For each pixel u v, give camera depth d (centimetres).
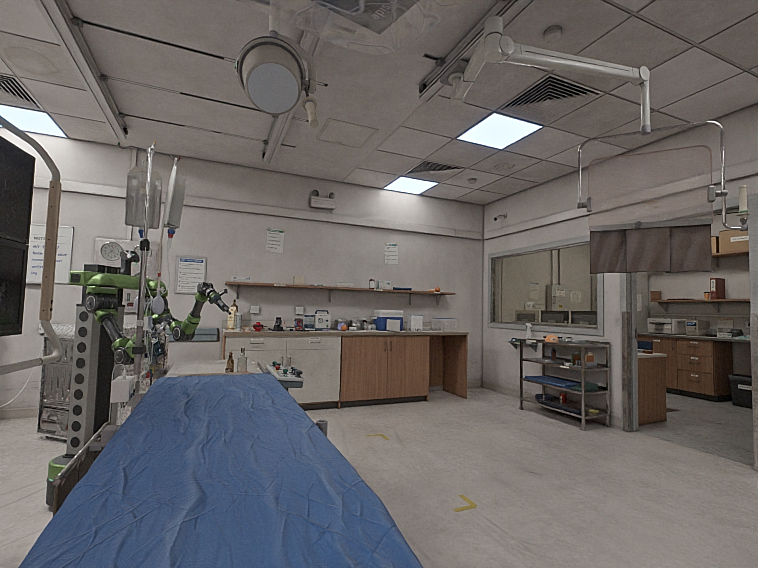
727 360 556.7
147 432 86.8
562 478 276.8
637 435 381.4
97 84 285.6
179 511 53.9
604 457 319.9
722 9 216.6
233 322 432.4
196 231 453.1
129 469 67.2
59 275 399.1
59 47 263.4
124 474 64.6
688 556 190.0
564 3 215.3
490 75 282.2
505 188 536.8
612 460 313.7
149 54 268.1
